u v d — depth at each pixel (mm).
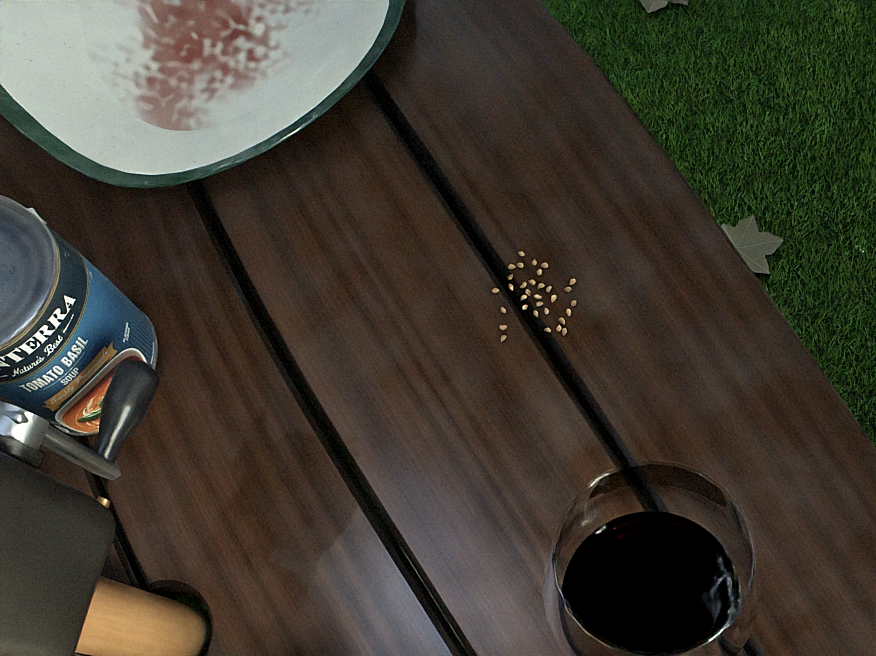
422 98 501
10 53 471
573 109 505
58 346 371
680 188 500
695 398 479
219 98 487
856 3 1442
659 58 1392
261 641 441
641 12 1409
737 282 492
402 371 471
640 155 502
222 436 458
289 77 492
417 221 486
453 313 478
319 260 479
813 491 474
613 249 491
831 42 1416
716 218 1345
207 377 463
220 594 444
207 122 484
